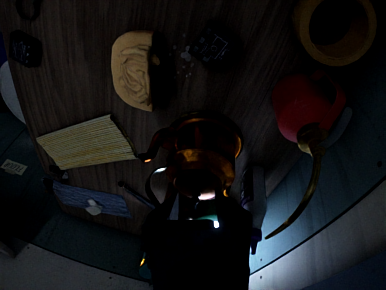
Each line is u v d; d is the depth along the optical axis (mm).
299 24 212
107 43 309
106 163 514
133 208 646
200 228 171
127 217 691
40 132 475
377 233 193
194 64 317
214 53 282
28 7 269
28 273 600
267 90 327
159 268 172
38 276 605
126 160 494
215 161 328
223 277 150
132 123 416
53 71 353
